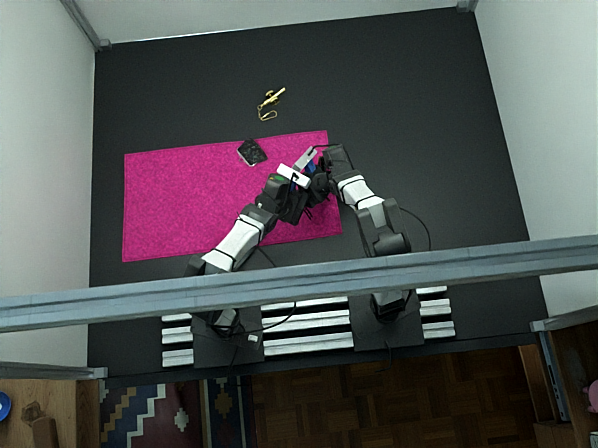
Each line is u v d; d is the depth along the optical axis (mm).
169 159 1652
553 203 1372
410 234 1556
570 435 1723
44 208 1324
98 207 1615
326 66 1741
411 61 1736
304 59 1752
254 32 1791
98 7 1630
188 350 1435
